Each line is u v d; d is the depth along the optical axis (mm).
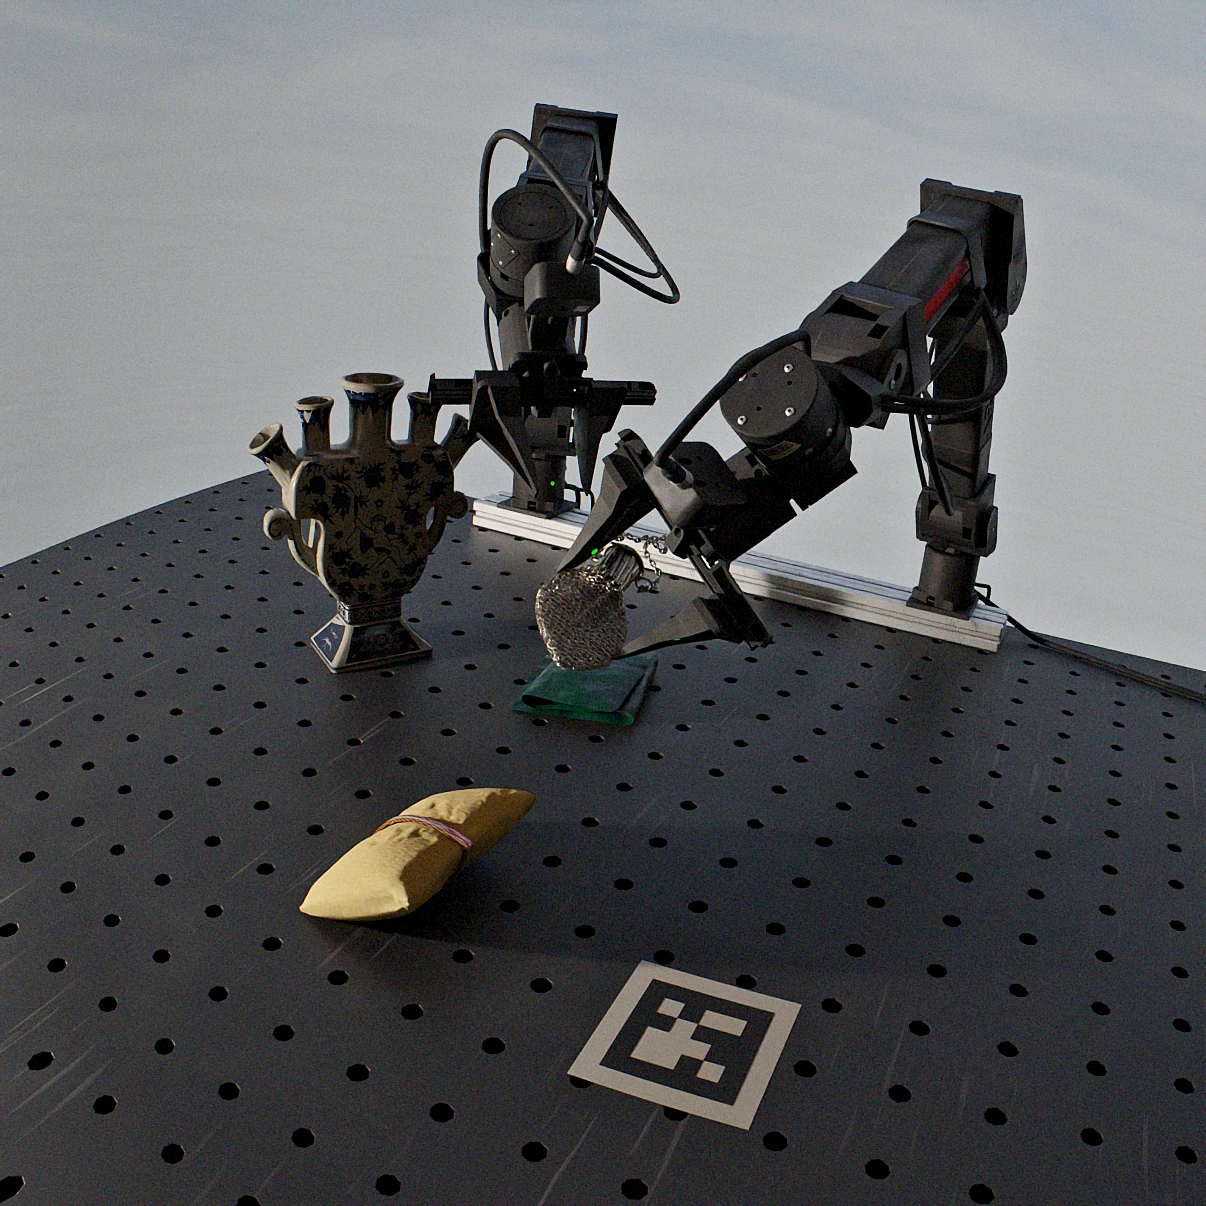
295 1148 333
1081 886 700
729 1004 514
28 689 530
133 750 532
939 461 984
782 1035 503
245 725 611
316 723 645
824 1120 456
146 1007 357
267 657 705
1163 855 762
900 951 592
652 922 561
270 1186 308
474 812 525
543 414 687
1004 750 885
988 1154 458
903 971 575
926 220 763
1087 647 1165
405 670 752
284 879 490
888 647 1032
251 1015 391
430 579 927
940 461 983
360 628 737
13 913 356
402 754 645
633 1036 474
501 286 672
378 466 708
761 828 680
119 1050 324
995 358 752
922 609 1067
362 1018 422
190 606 736
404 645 766
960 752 852
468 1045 433
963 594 1074
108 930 386
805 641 999
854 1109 467
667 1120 430
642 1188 395
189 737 573
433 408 736
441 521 783
